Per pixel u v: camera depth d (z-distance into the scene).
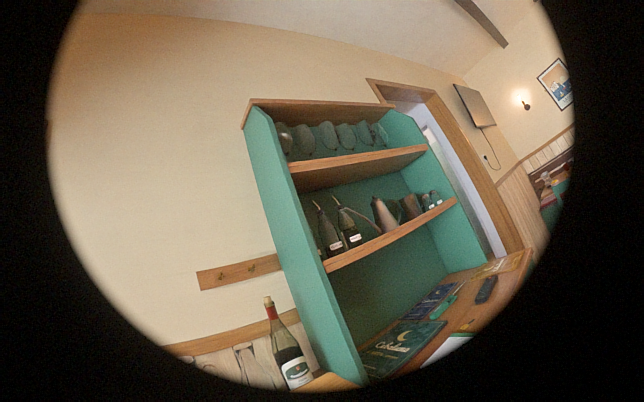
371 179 1.088
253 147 0.844
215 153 0.858
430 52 2.482
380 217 0.818
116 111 0.748
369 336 0.630
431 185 1.050
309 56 1.557
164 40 1.072
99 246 0.486
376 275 0.795
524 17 2.357
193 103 0.941
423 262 0.918
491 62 2.919
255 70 1.236
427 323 0.547
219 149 0.876
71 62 0.738
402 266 0.864
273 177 0.700
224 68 1.144
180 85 0.962
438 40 2.327
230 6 1.331
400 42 2.176
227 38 1.301
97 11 0.950
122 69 0.859
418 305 0.737
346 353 0.415
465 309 0.524
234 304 0.578
